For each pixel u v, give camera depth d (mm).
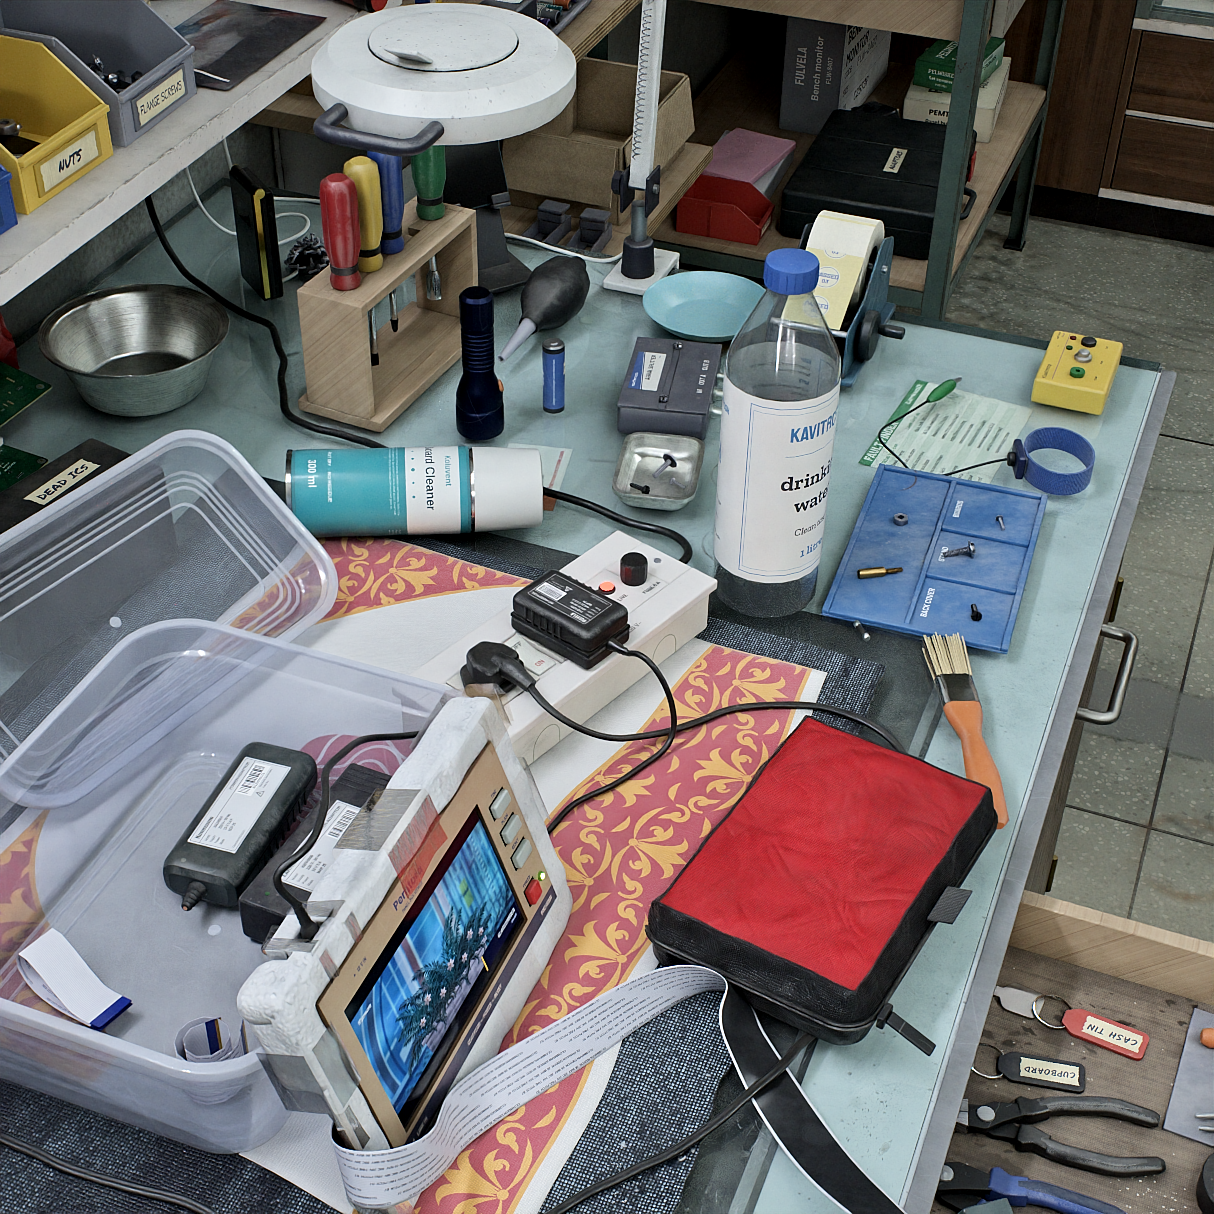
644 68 1625
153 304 1615
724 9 3394
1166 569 2739
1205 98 3342
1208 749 2435
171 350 1626
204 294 1603
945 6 2546
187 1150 989
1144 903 2221
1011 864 1177
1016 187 3475
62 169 1298
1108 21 3329
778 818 1123
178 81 1408
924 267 2807
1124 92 3386
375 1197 910
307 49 1512
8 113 1365
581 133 2700
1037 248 3523
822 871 1088
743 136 3052
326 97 1210
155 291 1612
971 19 2511
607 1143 995
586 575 1312
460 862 1011
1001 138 3168
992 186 3024
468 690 1206
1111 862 2273
